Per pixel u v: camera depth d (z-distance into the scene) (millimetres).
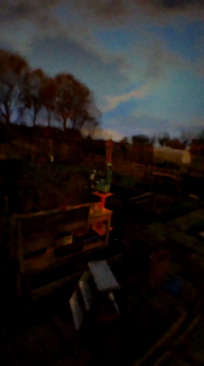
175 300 2276
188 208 5943
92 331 1778
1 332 1591
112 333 1773
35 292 1944
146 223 4703
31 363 1323
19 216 2499
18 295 2026
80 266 2538
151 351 824
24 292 2184
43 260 2522
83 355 1502
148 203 5717
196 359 977
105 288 1483
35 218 2204
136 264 3019
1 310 1863
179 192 8309
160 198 5968
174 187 8048
